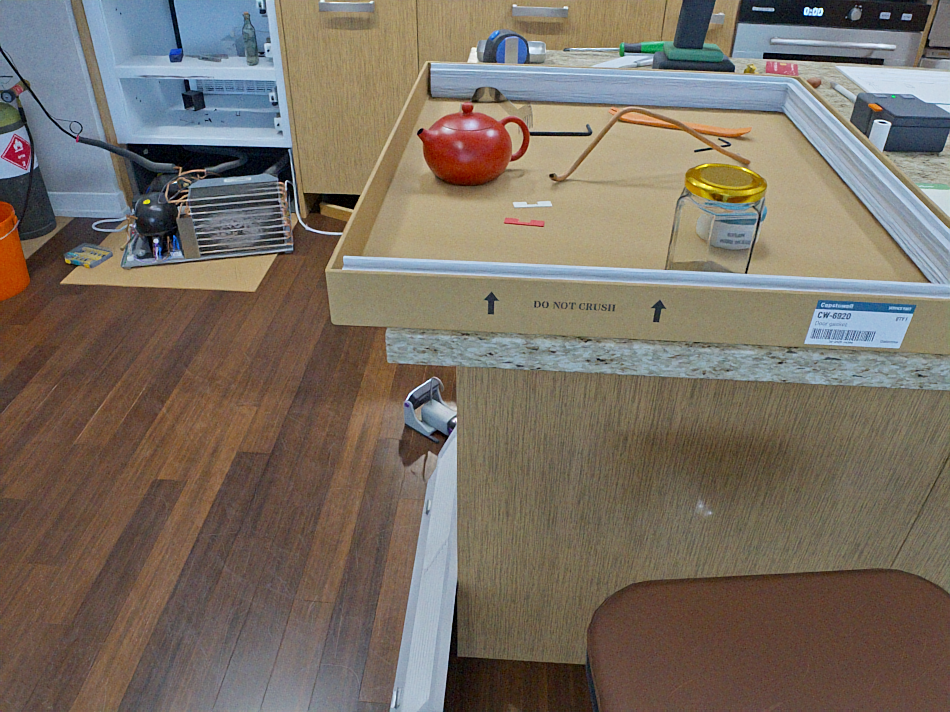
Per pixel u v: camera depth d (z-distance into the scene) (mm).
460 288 571
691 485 1076
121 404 1940
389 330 594
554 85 1066
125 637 1382
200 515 1634
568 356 592
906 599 710
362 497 1688
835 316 563
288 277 2493
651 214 770
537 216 761
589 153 911
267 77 2600
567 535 1154
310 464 1771
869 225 759
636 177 851
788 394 970
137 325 2245
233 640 1383
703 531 1130
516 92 1074
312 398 1973
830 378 587
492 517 1141
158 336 2199
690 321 575
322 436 1852
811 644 670
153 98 2905
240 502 1668
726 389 972
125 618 1415
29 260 2572
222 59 2686
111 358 2105
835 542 1127
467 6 2388
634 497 1097
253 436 1848
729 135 965
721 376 593
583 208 779
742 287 568
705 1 1076
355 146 2687
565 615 1273
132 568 1512
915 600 709
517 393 998
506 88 1073
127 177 2862
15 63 2550
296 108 2619
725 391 974
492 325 589
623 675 645
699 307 567
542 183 832
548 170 863
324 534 1597
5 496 1665
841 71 1268
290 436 1850
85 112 2641
